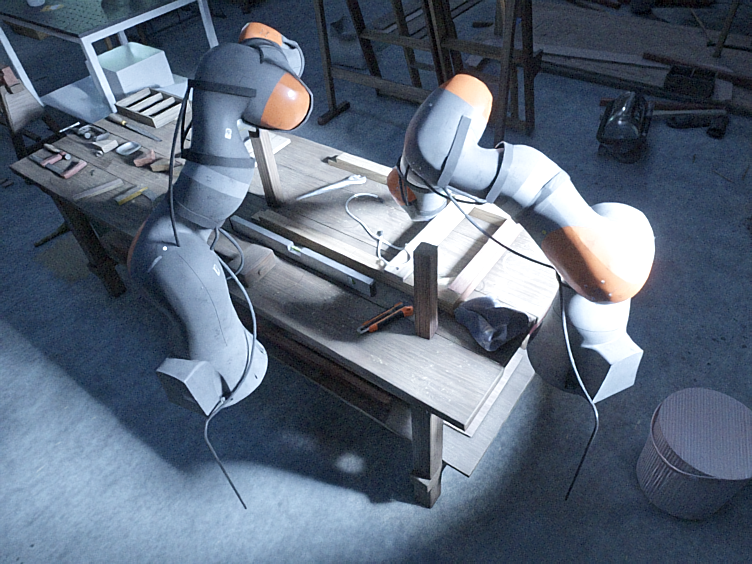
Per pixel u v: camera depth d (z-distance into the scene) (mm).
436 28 3223
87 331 2582
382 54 4679
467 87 1036
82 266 2918
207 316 1144
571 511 1832
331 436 2097
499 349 1406
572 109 3777
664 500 1771
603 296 1045
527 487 1902
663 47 4251
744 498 1821
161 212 1112
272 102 1055
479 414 1837
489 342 1369
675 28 4502
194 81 1037
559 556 1734
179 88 3248
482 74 3550
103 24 2994
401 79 4300
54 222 3239
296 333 1518
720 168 3167
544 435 2039
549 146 3458
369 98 4103
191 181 1070
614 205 1097
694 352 2258
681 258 2658
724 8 4920
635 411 2083
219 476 2010
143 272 1090
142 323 2595
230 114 1056
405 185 1287
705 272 2580
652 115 3330
